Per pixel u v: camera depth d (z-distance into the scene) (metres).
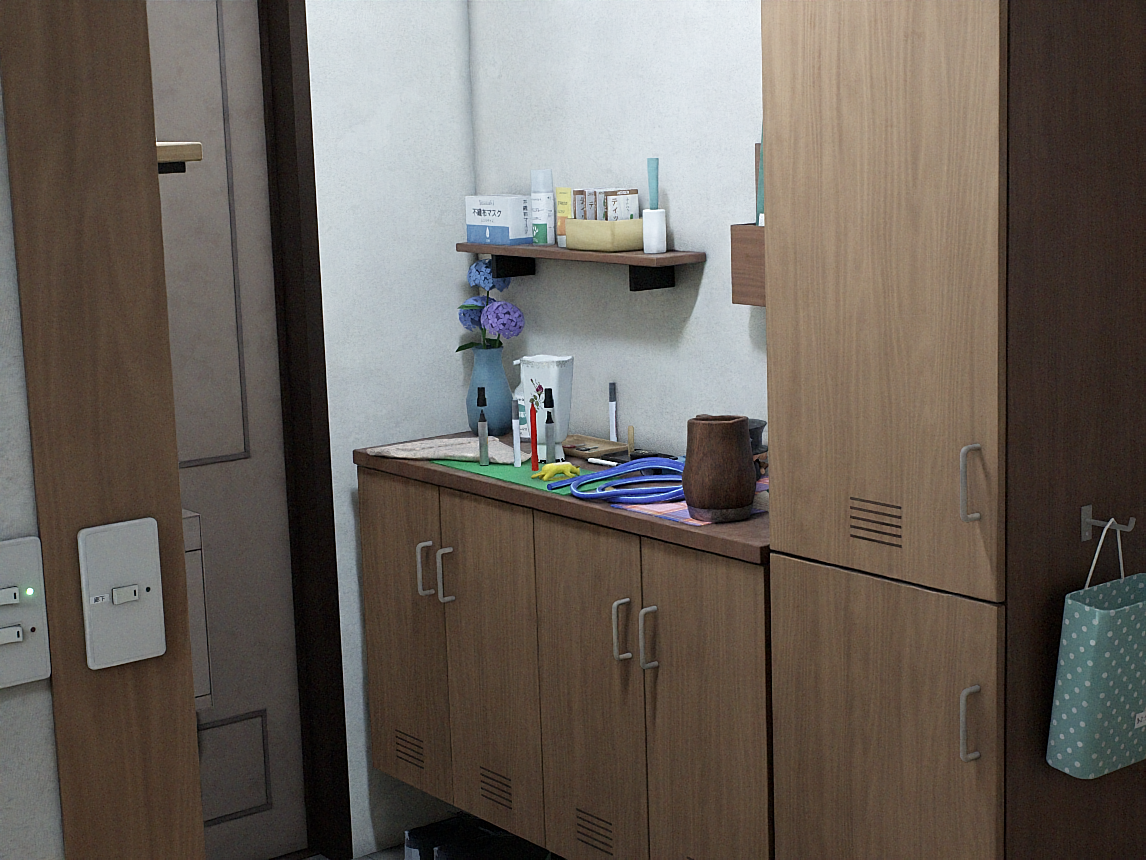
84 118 1.660
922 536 2.910
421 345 4.376
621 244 3.874
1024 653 2.861
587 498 3.572
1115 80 2.840
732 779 3.335
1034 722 2.894
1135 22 2.853
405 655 4.142
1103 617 2.789
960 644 2.877
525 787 3.844
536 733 3.789
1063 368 2.841
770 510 3.169
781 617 3.182
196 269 4.133
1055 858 2.964
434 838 4.295
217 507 4.229
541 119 4.188
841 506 3.038
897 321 2.893
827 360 3.020
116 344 1.702
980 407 2.787
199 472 4.193
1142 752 2.924
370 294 4.277
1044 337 2.806
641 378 4.033
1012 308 2.755
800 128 3.001
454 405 4.451
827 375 3.024
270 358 4.268
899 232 2.867
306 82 4.119
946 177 2.782
